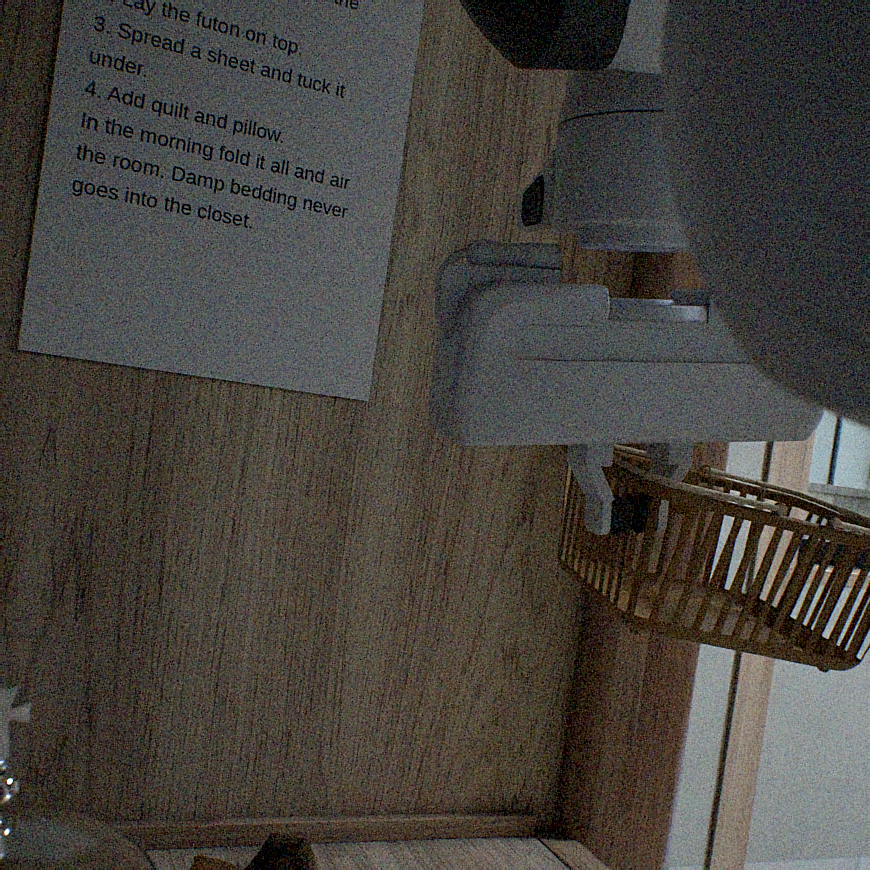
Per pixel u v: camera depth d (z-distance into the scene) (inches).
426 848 25.60
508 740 27.27
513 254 17.28
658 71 14.17
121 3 22.03
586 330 17.52
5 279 21.58
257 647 24.35
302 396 24.32
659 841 28.34
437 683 26.31
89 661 22.85
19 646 22.25
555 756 27.89
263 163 23.49
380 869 24.04
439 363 17.59
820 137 3.26
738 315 4.28
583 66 13.69
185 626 23.64
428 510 25.83
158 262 22.74
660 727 28.05
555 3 12.25
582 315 17.33
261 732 24.55
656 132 16.33
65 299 22.04
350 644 25.28
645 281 27.21
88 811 23.09
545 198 19.08
